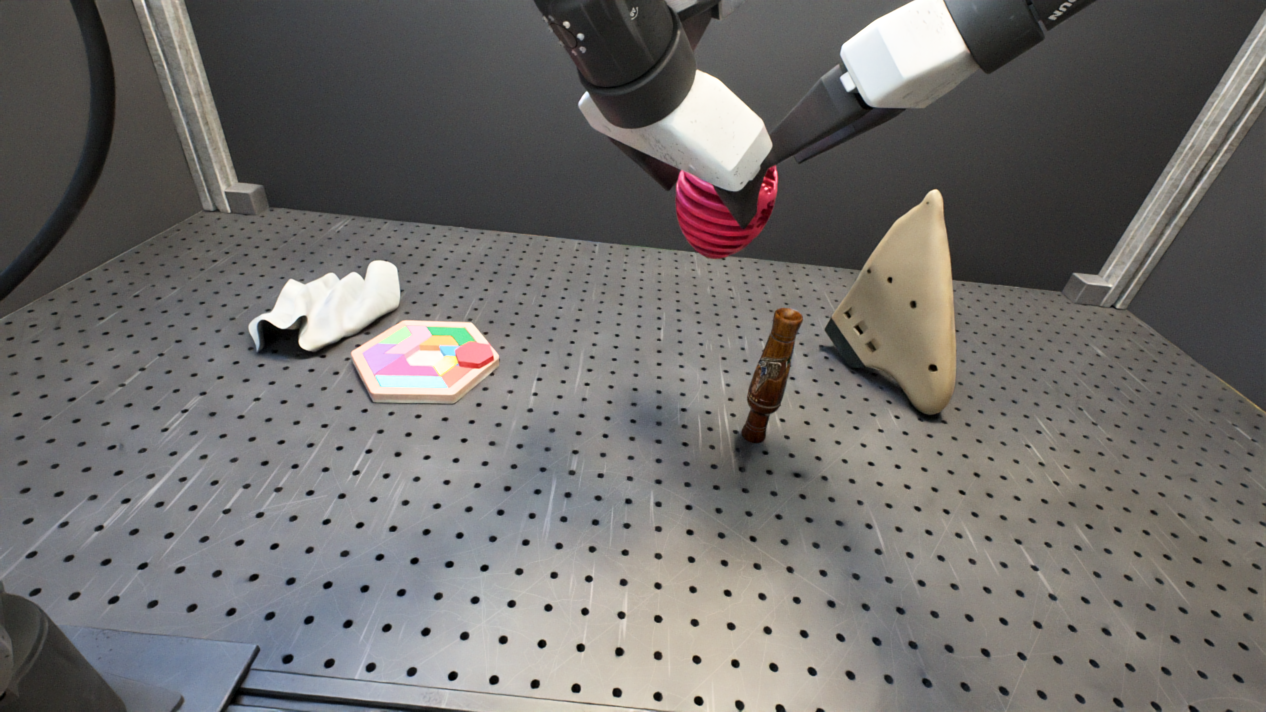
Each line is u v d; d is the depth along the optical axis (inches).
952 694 14.50
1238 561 18.99
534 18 28.79
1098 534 19.40
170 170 31.32
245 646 12.51
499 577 16.02
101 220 27.57
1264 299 27.06
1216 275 29.38
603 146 32.18
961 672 14.99
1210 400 26.99
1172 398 26.83
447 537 16.94
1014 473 21.54
